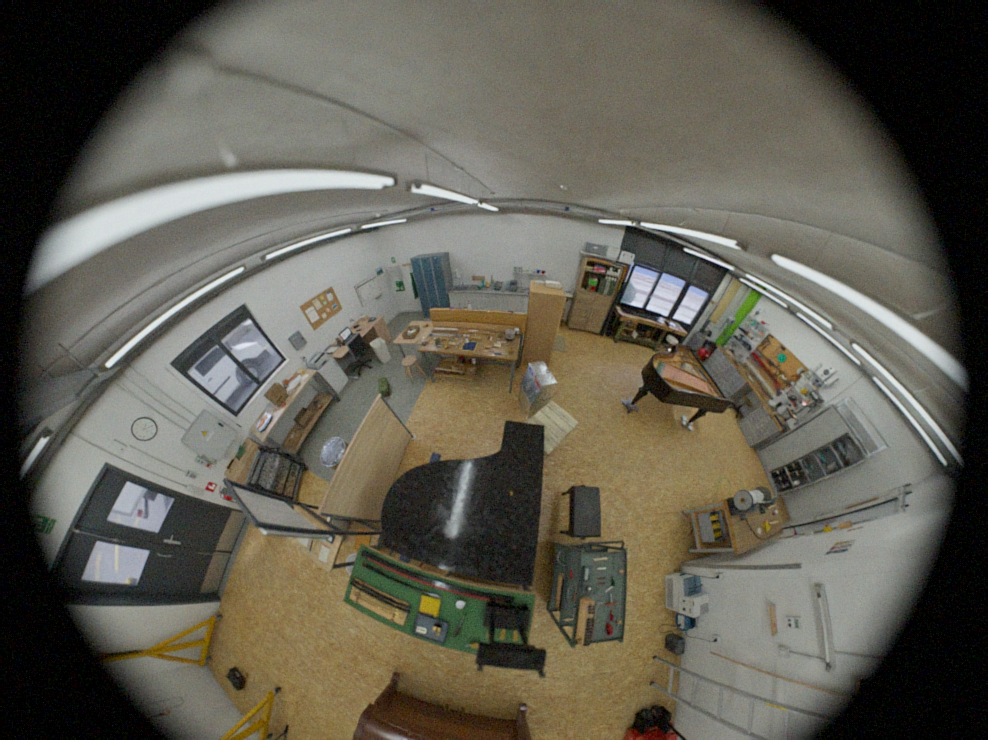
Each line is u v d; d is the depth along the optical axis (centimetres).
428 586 96.3
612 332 451.0
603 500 199.1
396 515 133.6
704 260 240.1
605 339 441.5
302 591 101.1
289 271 189.3
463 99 22.2
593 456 241.7
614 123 24.4
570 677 61.5
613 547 113.0
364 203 143.9
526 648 44.0
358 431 153.5
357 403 310.8
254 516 47.1
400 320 520.7
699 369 234.0
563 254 355.1
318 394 298.6
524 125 37.7
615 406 298.8
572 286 411.3
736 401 276.8
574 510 157.8
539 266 391.3
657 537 153.0
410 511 137.1
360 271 353.7
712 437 234.0
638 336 434.0
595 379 343.5
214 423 103.5
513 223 322.2
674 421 268.4
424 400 315.1
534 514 134.7
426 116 28.7
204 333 88.1
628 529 168.7
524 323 284.0
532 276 415.2
